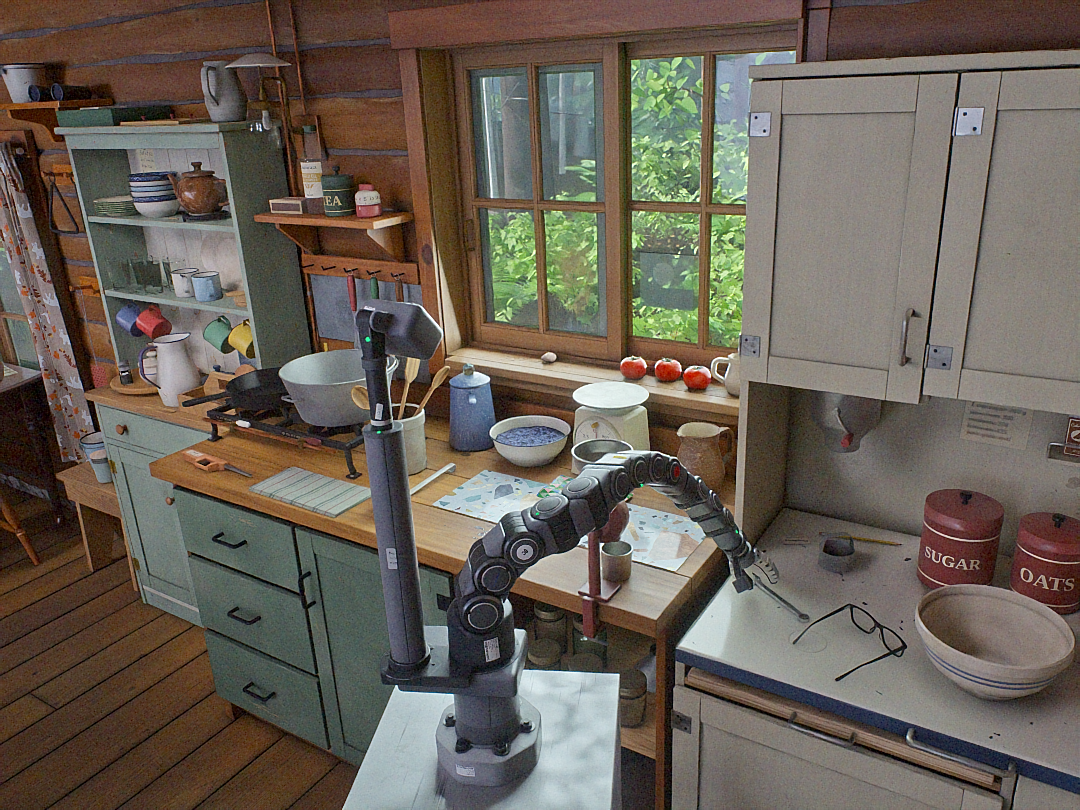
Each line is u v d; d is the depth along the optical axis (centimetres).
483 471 217.0
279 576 221.0
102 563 355.1
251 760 248.9
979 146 132.2
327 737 235.0
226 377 271.8
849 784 148.5
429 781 129.5
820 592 168.6
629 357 221.0
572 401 230.1
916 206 139.6
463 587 122.9
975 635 148.4
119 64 286.2
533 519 121.3
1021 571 160.3
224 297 275.9
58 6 291.9
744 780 160.8
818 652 151.3
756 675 147.3
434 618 193.1
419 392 255.9
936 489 183.7
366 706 220.1
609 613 160.4
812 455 196.3
